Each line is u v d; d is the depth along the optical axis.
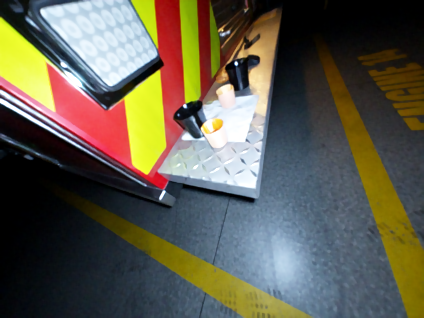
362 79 1.049
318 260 0.522
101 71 0.218
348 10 2.082
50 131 0.230
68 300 0.769
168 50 0.385
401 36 1.215
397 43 1.173
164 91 0.378
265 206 0.714
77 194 1.472
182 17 0.431
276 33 0.789
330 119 0.918
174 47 0.405
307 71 1.399
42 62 0.185
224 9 0.769
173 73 0.406
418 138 0.662
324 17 2.269
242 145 0.312
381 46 1.226
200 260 0.662
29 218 1.511
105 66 0.222
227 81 0.589
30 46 0.171
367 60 1.171
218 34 0.669
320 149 0.807
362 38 1.427
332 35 1.727
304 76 1.360
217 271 0.611
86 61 0.201
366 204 0.576
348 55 1.320
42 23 0.163
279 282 0.522
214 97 0.532
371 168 0.652
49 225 1.292
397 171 0.610
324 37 1.773
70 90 0.210
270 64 0.542
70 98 0.211
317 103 1.057
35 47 0.172
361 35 1.473
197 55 0.514
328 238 0.551
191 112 0.394
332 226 0.570
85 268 0.860
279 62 1.777
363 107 0.886
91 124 0.235
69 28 0.184
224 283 0.576
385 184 0.595
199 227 0.767
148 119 0.336
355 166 0.683
